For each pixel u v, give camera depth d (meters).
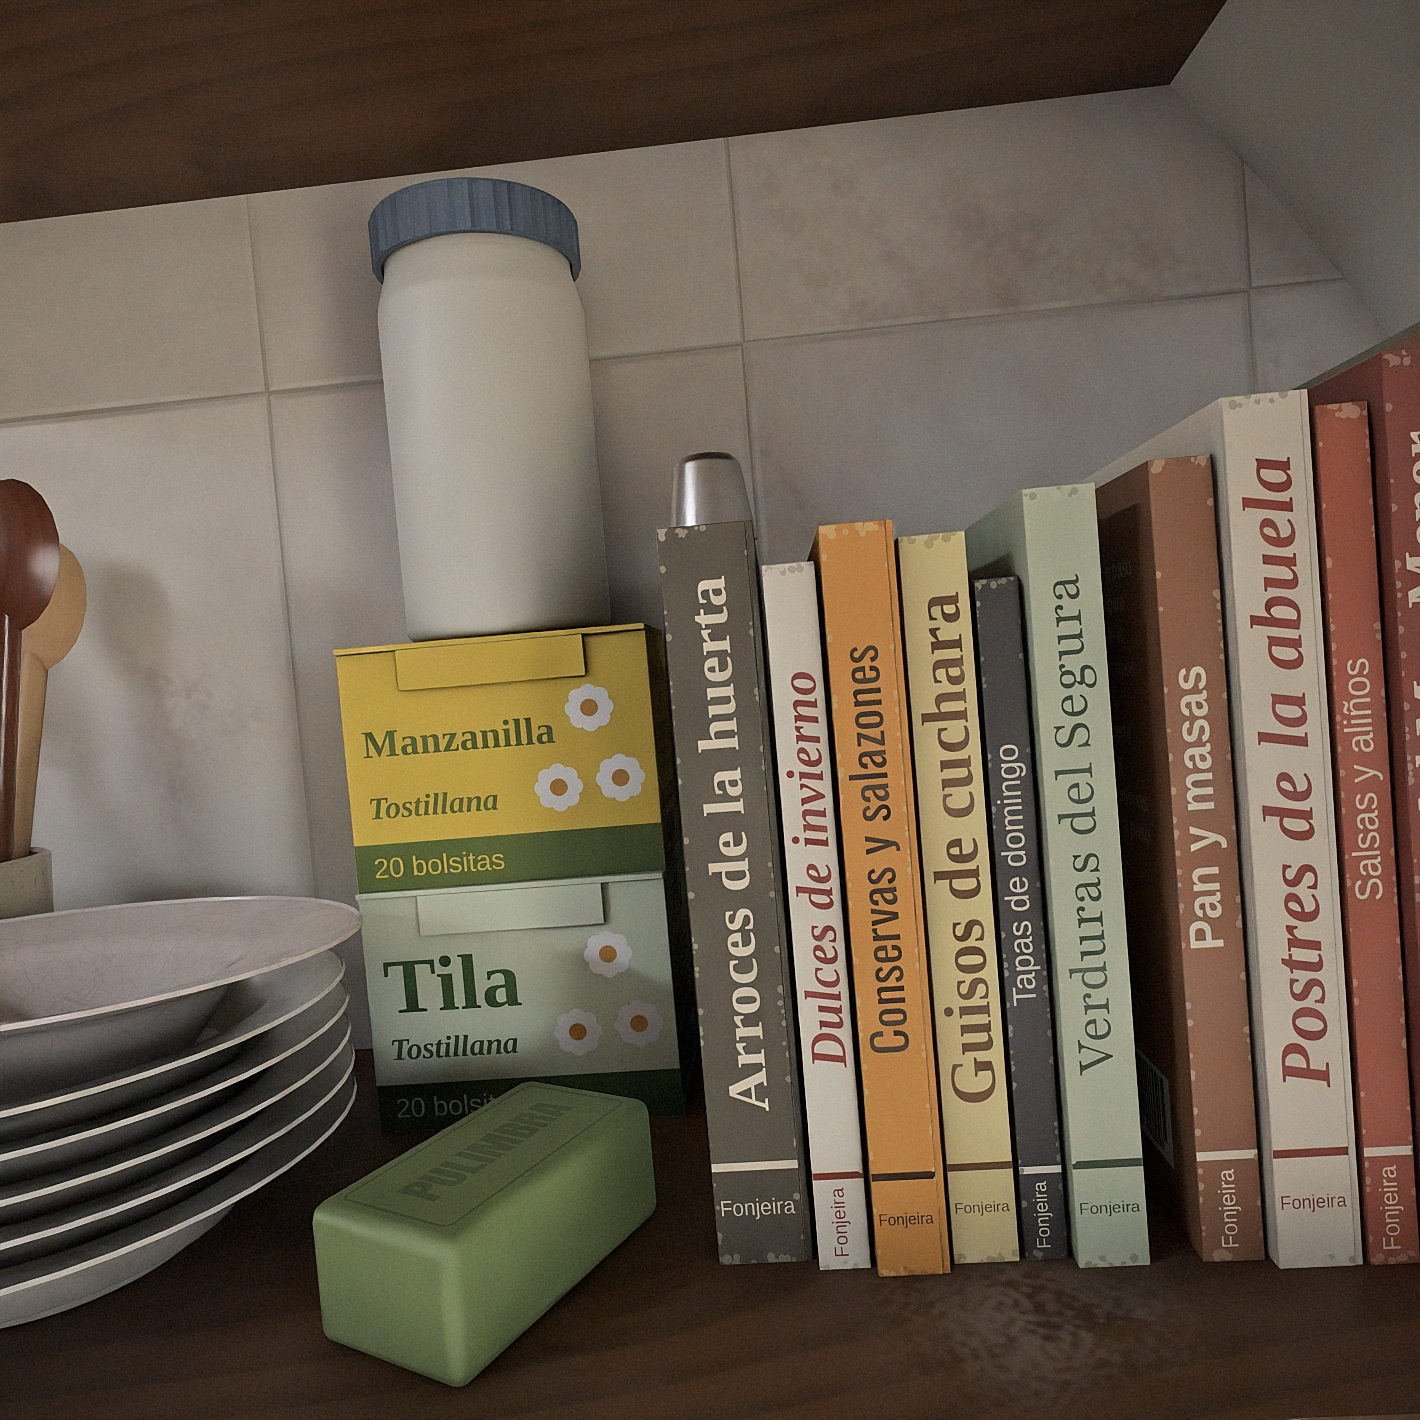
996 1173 0.313
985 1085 0.312
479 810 0.437
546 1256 0.305
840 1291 0.306
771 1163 0.322
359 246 0.537
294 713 0.550
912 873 0.307
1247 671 0.293
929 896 0.311
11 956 0.414
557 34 0.429
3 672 0.460
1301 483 0.290
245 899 0.450
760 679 0.317
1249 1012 0.305
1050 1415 0.250
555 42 0.434
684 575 0.317
